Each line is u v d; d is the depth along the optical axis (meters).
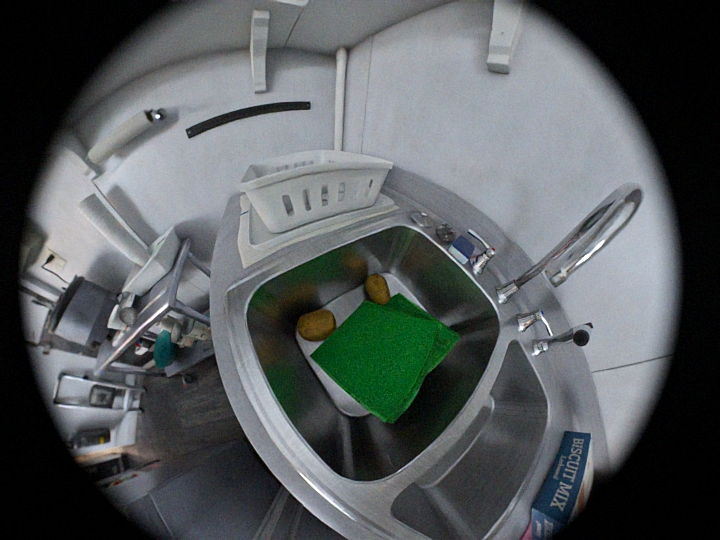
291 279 0.226
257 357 0.128
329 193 0.229
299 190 0.191
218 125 0.154
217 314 0.148
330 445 0.093
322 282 0.290
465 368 0.161
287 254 0.220
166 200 0.188
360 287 0.413
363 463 0.072
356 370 0.208
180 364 0.380
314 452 0.066
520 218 0.141
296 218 0.238
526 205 0.115
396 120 0.240
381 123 0.282
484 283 0.213
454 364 0.199
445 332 0.232
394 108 0.208
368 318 0.310
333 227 0.268
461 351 0.218
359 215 0.289
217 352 0.117
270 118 0.263
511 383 0.134
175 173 0.158
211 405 0.441
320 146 0.501
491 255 0.190
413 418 0.135
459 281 0.250
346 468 0.060
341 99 0.266
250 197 0.156
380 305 0.337
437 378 0.200
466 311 0.253
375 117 0.276
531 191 0.090
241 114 0.175
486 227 0.223
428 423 0.106
